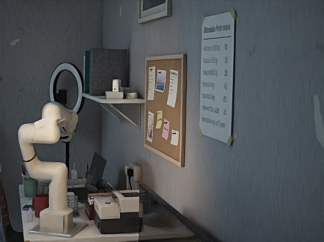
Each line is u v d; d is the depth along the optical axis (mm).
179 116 2041
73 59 3710
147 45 2541
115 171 3314
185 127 2007
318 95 1138
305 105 1190
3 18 3565
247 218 1486
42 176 2262
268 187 1365
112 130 3398
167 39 2224
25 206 2630
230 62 1581
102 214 2233
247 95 1485
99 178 2809
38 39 3637
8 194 3673
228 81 1597
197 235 1356
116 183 3287
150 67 2443
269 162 1360
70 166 3768
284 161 1284
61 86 3705
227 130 1606
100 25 3738
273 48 1334
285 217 1278
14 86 3623
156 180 2402
